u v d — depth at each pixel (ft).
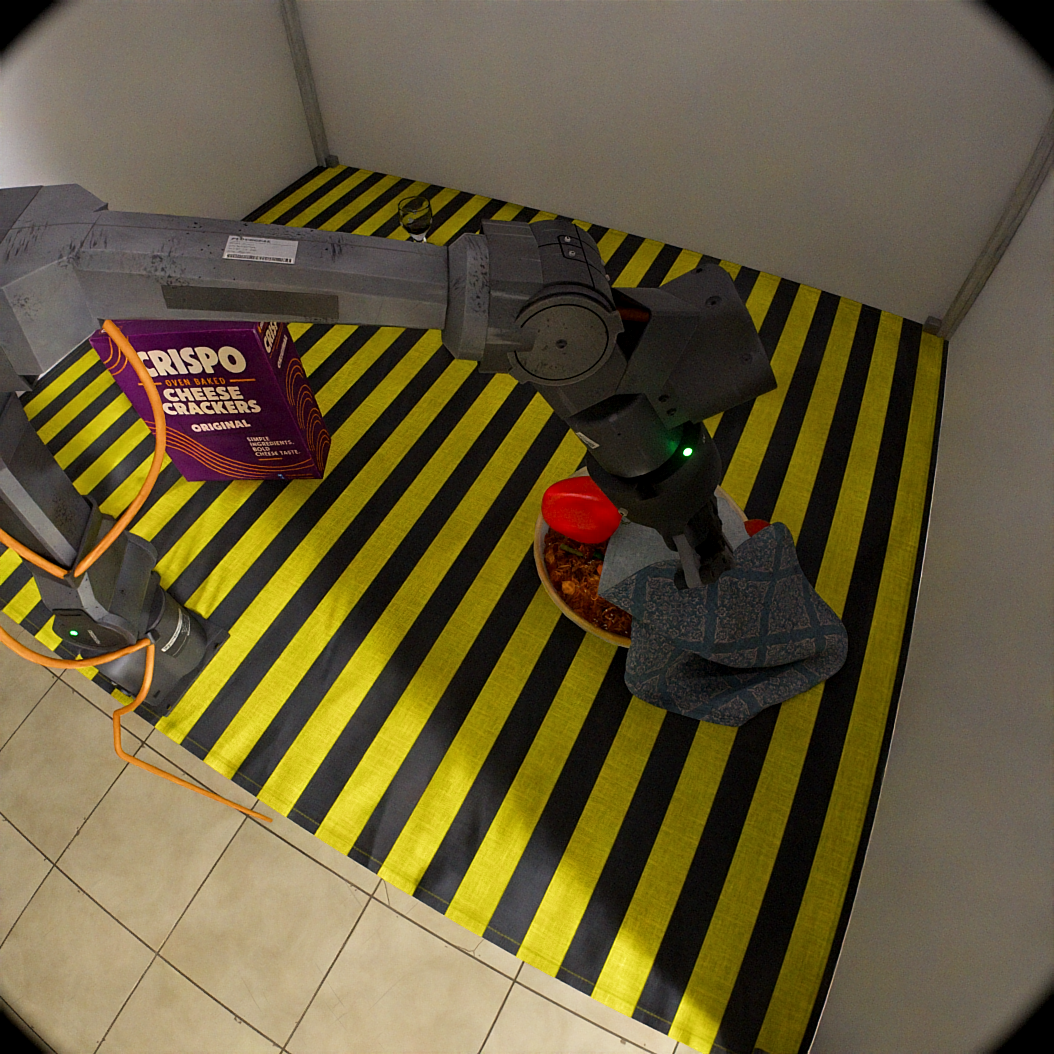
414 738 1.728
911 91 2.055
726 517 1.742
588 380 0.973
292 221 3.253
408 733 1.736
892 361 2.587
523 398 2.467
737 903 1.481
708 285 0.930
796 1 2.008
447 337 0.893
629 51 2.436
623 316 0.968
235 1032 3.462
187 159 2.823
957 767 1.289
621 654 1.861
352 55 2.999
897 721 1.713
